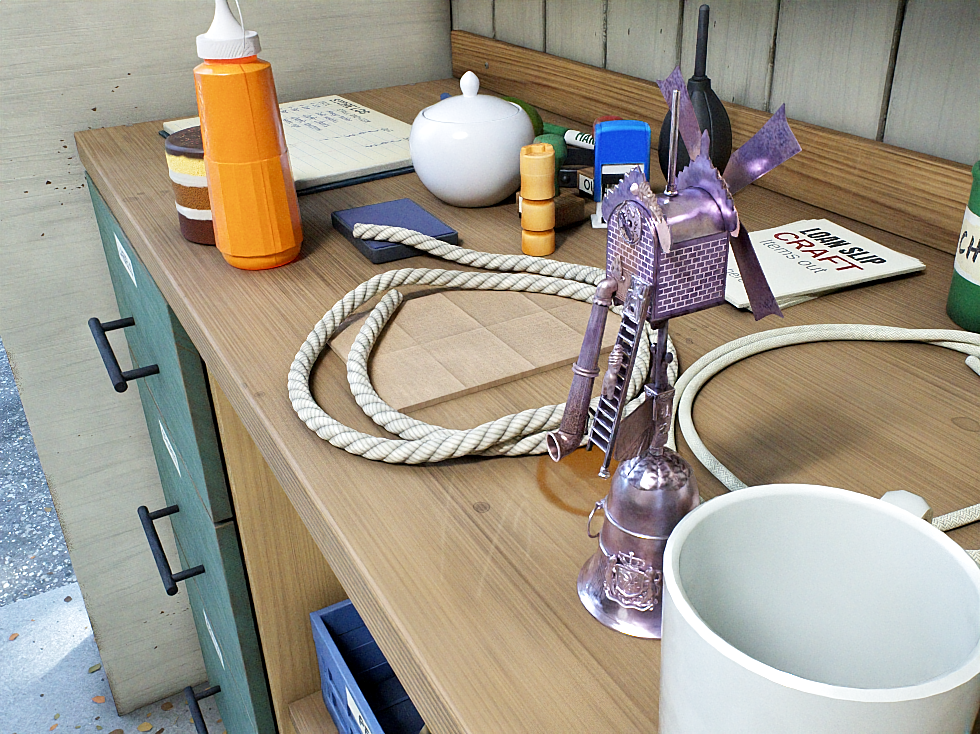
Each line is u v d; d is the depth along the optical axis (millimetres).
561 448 329
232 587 882
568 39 1045
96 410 1259
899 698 211
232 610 893
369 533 416
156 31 1111
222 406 778
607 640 355
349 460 468
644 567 350
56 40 1066
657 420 337
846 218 742
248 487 821
